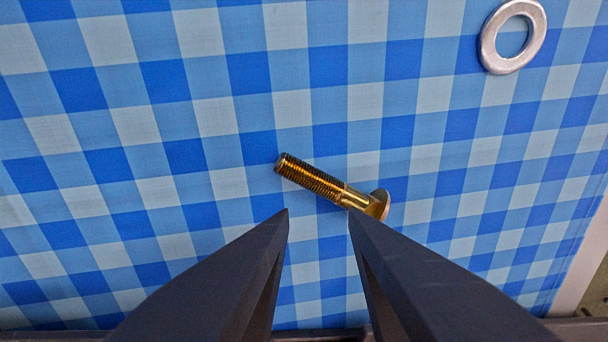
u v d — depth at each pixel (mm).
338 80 129
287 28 117
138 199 140
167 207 144
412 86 135
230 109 128
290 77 125
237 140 134
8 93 112
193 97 123
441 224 176
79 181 132
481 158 158
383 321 87
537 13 125
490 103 144
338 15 117
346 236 169
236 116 129
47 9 103
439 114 143
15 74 110
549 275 214
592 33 135
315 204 156
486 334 51
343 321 203
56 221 139
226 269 74
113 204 140
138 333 53
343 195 139
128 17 107
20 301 157
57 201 135
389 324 86
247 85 124
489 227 183
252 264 77
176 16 109
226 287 67
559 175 172
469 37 128
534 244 196
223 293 65
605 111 156
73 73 113
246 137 134
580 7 129
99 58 112
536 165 166
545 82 143
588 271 224
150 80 118
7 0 100
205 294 64
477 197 170
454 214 173
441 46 128
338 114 136
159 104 122
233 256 81
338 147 143
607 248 215
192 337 52
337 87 130
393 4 118
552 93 147
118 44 111
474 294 61
